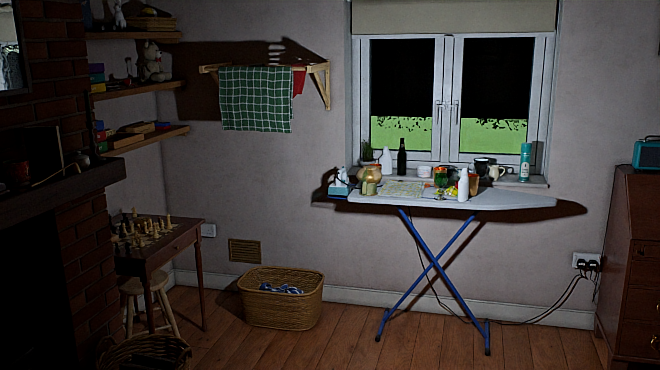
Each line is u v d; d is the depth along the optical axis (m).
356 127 3.550
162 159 3.756
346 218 3.520
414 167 3.521
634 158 2.861
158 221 3.096
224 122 3.136
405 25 3.195
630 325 2.759
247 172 3.615
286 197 3.590
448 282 3.153
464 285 3.435
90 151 2.390
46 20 2.107
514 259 3.308
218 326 3.406
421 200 2.933
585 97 2.969
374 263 3.553
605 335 2.997
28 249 2.289
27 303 2.375
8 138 1.959
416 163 3.511
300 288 3.630
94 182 2.182
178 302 3.723
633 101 2.913
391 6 3.187
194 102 3.579
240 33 3.375
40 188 1.908
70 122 2.258
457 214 3.325
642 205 2.693
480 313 3.441
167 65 3.559
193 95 3.568
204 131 3.617
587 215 3.130
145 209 3.599
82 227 2.362
